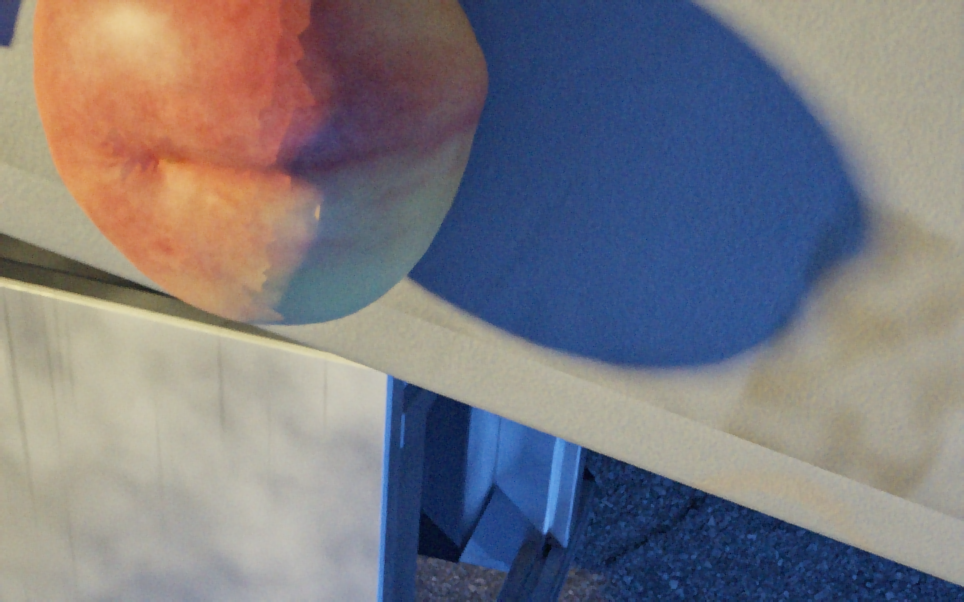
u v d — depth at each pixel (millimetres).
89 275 435
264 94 207
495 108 277
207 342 419
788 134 272
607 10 263
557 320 303
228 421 435
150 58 207
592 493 1159
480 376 314
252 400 429
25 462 457
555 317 303
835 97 266
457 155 241
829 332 296
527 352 309
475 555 1083
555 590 1036
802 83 266
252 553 466
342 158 218
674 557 1223
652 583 1243
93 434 446
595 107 274
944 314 289
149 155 221
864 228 281
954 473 312
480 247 295
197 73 206
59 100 217
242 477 448
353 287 245
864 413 306
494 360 311
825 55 262
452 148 238
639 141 277
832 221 281
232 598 479
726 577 1227
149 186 223
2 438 452
